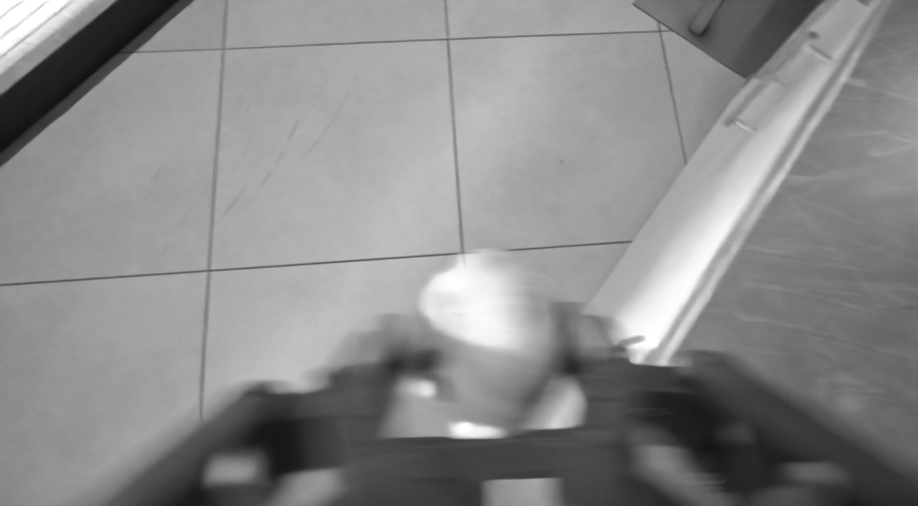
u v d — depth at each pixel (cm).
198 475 9.5
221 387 119.8
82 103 136.9
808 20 64.4
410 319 126.2
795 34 66.9
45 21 118.6
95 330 121.7
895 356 38.4
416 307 127.1
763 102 82.1
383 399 10.3
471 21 149.9
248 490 11.7
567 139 141.4
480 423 14.7
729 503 10.8
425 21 149.1
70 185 130.7
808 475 8.2
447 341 15.1
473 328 15.0
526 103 143.7
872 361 38.2
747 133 76.1
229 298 125.3
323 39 145.8
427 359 15.8
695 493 35.2
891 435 36.9
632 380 10.4
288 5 148.3
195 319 123.6
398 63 145.0
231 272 127.0
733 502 10.7
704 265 48.1
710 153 100.5
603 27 151.8
